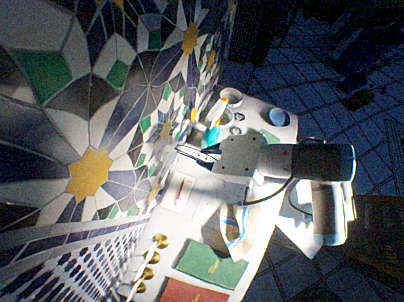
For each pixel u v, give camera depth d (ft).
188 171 1.904
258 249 1.613
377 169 4.888
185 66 0.981
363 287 3.544
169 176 1.843
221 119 2.089
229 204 1.764
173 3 0.507
